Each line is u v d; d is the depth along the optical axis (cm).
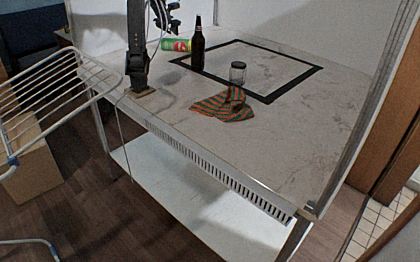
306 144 69.6
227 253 103.8
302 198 54.1
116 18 116.6
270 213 55.1
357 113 85.1
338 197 157.9
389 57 28.7
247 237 110.5
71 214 137.8
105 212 141.7
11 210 134.1
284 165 62.5
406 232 55.5
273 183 57.5
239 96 84.4
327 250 126.9
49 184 149.0
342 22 114.8
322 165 62.8
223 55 122.8
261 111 82.4
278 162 63.3
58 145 186.8
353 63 120.5
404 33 25.8
